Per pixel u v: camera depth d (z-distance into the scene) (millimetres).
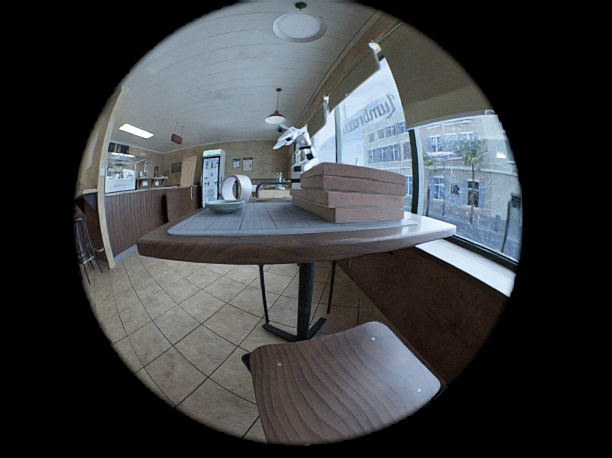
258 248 167
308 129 2657
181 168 4339
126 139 1544
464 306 243
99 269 518
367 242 194
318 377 194
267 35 612
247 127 3571
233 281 1306
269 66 1208
